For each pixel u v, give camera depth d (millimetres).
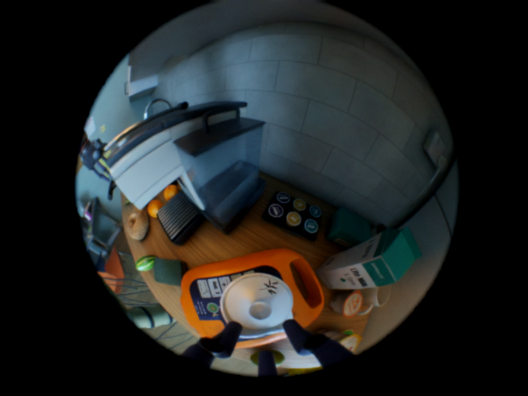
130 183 64
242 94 269
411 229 125
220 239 243
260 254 184
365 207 293
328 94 175
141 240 157
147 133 68
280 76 192
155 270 110
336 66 114
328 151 269
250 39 118
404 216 196
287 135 301
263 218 298
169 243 194
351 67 96
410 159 118
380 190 229
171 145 109
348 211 261
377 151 184
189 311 67
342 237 229
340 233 225
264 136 340
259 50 146
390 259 56
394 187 191
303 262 176
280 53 141
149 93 454
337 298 128
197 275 127
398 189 182
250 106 289
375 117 142
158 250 167
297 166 352
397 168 162
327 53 97
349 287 110
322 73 144
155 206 212
